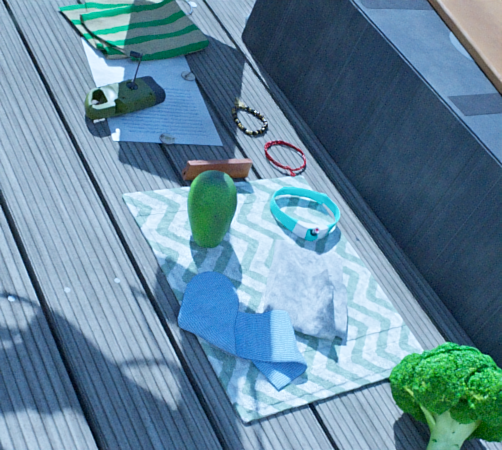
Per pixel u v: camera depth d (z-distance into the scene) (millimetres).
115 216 1006
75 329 867
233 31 1423
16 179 989
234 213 1004
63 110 1111
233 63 1350
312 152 1261
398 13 1198
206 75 1296
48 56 1184
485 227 1034
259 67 1371
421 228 1125
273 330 939
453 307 1096
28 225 945
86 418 818
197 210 988
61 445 769
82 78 1176
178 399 852
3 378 797
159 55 1265
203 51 1343
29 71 1144
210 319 923
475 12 1260
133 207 1022
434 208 1100
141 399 836
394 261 1139
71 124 1097
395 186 1155
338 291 1029
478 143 1025
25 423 772
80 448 774
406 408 905
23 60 1156
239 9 1486
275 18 1328
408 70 1105
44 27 1231
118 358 861
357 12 1171
